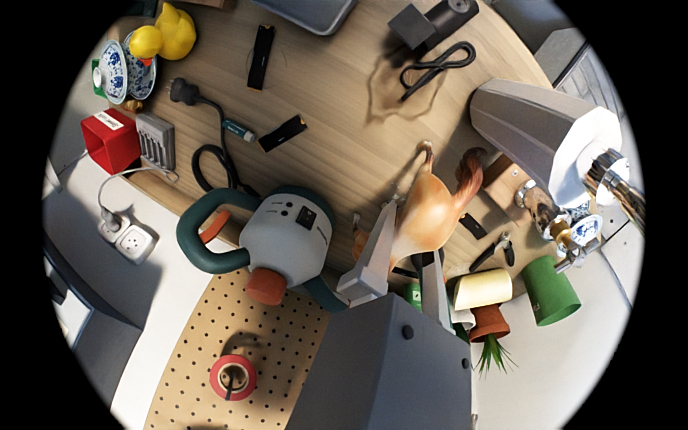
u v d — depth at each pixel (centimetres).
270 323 28.8
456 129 19.2
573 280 30.0
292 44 15.6
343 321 9.0
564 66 21.0
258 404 19.6
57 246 12.0
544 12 23.1
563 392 17.4
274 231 21.6
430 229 14.1
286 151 24.9
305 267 23.5
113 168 21.2
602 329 16.7
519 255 31.2
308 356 28.1
